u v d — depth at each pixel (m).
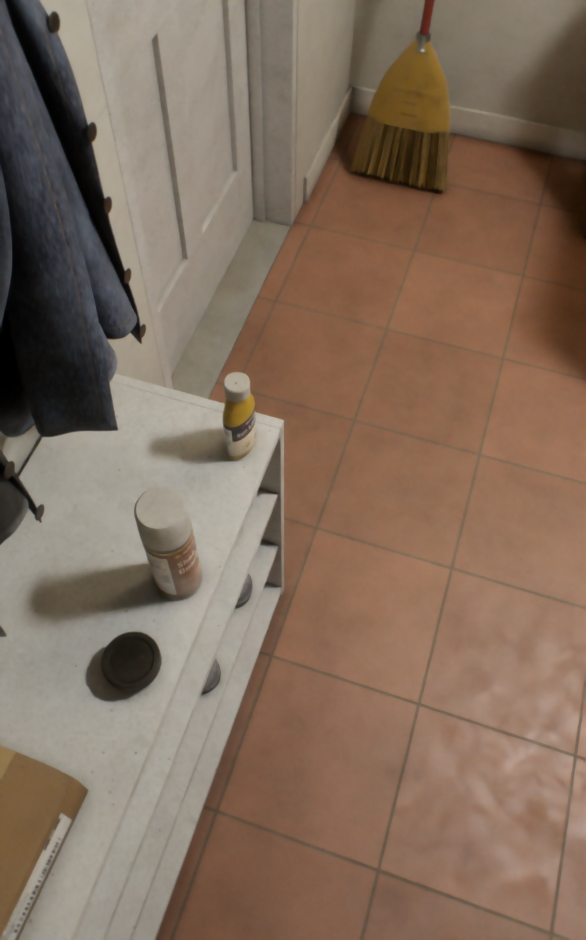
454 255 2.235
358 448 1.890
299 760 1.514
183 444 1.151
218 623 1.208
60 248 0.746
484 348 2.057
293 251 2.239
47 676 0.970
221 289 2.159
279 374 2.006
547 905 1.389
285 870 1.415
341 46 2.281
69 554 1.057
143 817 1.064
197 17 1.602
